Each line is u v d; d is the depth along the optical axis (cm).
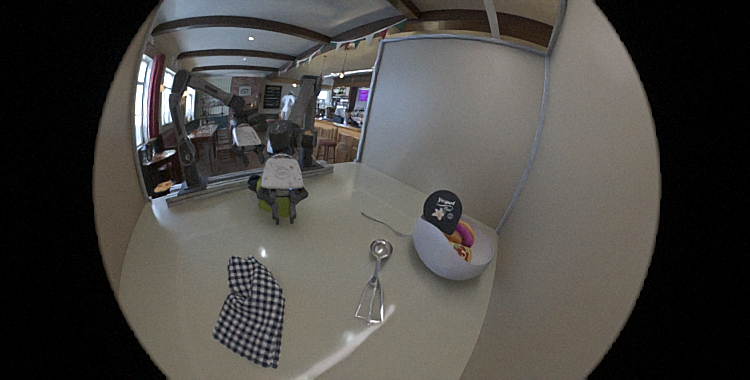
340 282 30.9
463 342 19.4
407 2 91.6
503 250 42.1
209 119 404.5
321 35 194.4
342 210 56.7
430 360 16.6
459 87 61.7
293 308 22.3
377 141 100.9
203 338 7.3
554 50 19.5
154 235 14.0
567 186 16.5
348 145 276.0
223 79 375.8
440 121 72.4
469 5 71.8
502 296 23.9
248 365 8.6
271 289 22.2
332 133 296.9
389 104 89.4
